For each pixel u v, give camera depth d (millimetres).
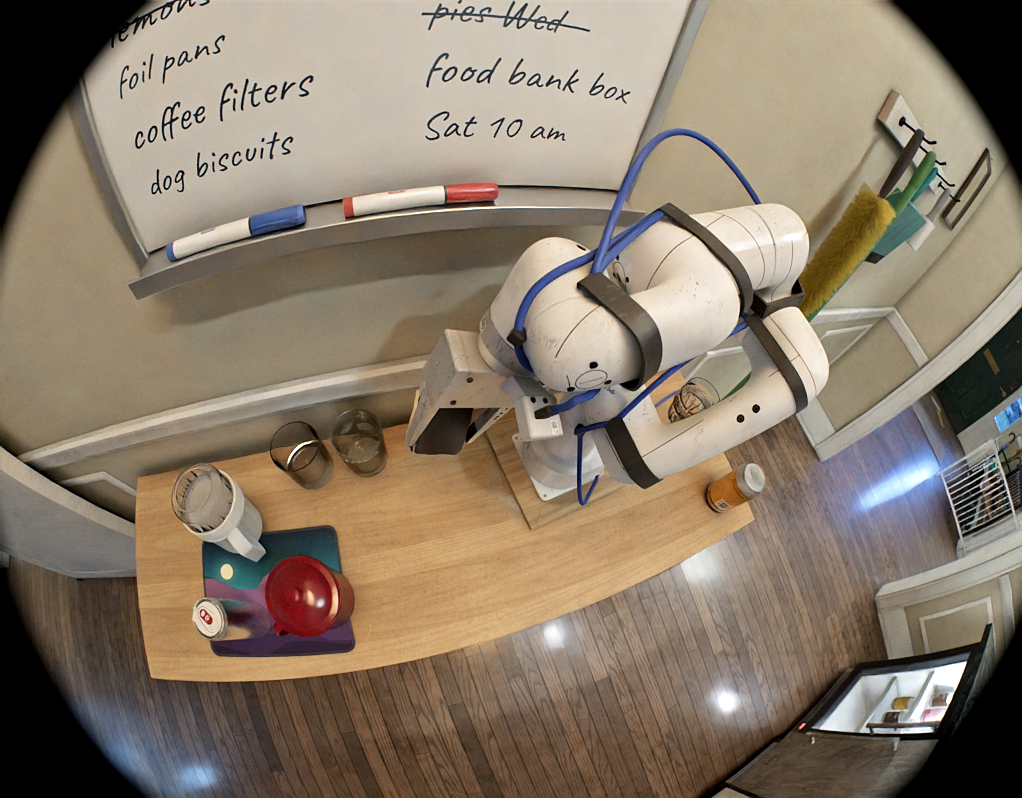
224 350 372
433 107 234
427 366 351
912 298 1074
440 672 1019
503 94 240
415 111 232
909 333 1124
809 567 1411
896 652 1085
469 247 393
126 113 107
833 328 1088
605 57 223
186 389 390
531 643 1123
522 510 594
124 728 461
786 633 1222
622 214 333
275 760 686
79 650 538
